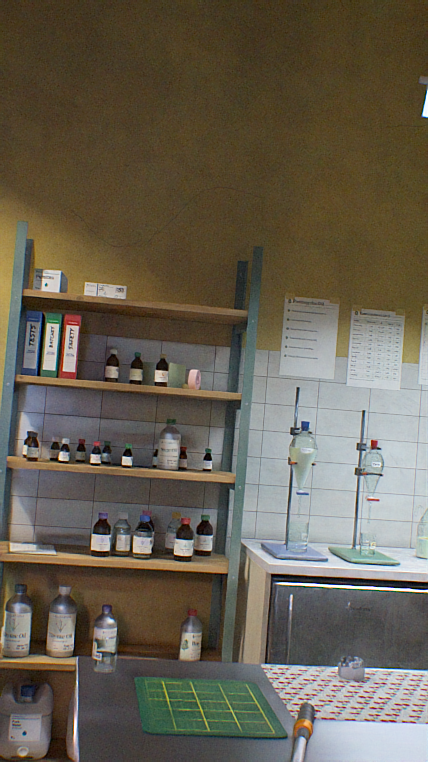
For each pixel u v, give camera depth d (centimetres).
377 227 359.7
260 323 351.7
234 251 351.2
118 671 172.0
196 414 347.0
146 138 347.8
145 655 324.9
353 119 359.7
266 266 352.8
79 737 135.5
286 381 352.4
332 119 358.5
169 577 343.5
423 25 365.2
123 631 340.4
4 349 337.6
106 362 342.8
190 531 345.2
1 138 340.0
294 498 351.4
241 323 337.6
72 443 340.1
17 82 341.5
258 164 353.7
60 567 337.9
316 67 358.3
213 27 352.9
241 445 316.5
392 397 358.3
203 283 349.1
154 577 342.7
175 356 346.6
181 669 176.8
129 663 178.2
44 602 336.7
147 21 349.3
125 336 344.2
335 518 353.4
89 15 346.2
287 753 135.7
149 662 180.1
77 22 345.5
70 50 344.8
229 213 351.4
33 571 336.5
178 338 347.0
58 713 336.1
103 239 344.2
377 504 356.0
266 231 353.2
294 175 355.6
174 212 348.4
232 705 155.8
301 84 357.2
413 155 362.8
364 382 356.7
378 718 155.6
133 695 157.9
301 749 132.3
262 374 351.2
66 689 336.8
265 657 293.7
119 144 346.2
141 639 341.3
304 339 353.8
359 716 155.9
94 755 128.8
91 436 341.1
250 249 352.1
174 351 346.6
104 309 330.0
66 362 312.1
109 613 316.8
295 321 353.6
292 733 144.7
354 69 360.5
